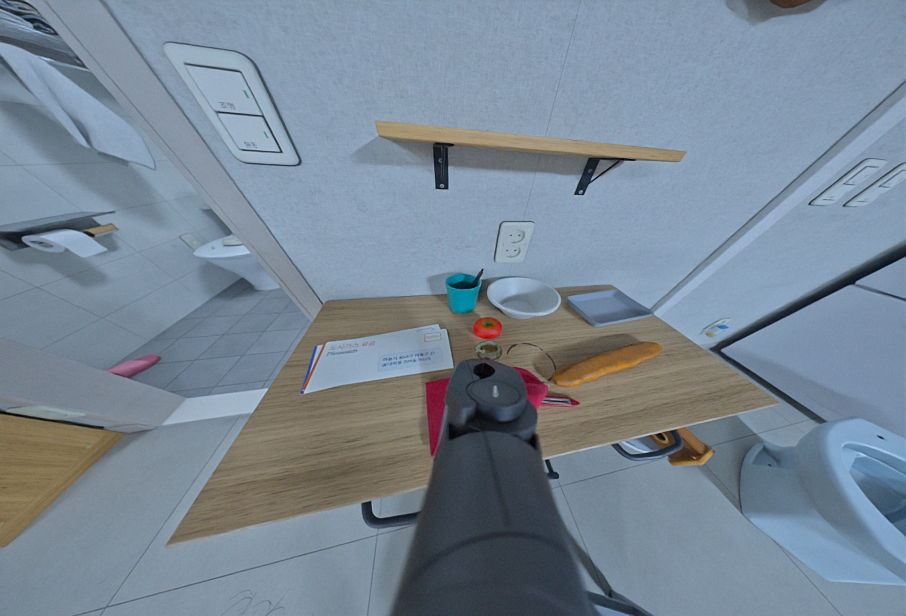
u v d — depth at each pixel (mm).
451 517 78
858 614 563
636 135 350
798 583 601
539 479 100
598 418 303
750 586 591
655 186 428
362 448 255
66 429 676
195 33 209
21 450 602
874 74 345
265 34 216
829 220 613
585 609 61
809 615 557
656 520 691
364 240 403
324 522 642
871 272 950
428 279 507
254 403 920
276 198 326
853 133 409
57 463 655
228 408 896
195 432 816
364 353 370
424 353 378
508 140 245
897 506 607
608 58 275
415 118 285
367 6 214
